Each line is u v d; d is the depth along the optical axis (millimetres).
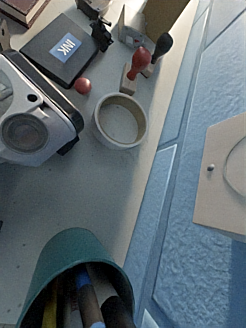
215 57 226
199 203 90
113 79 248
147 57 200
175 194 174
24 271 153
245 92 148
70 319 104
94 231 189
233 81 170
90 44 222
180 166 188
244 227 65
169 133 252
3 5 186
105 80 241
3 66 112
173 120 259
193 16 401
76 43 212
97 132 200
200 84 230
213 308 97
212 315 96
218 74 200
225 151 90
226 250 104
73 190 188
